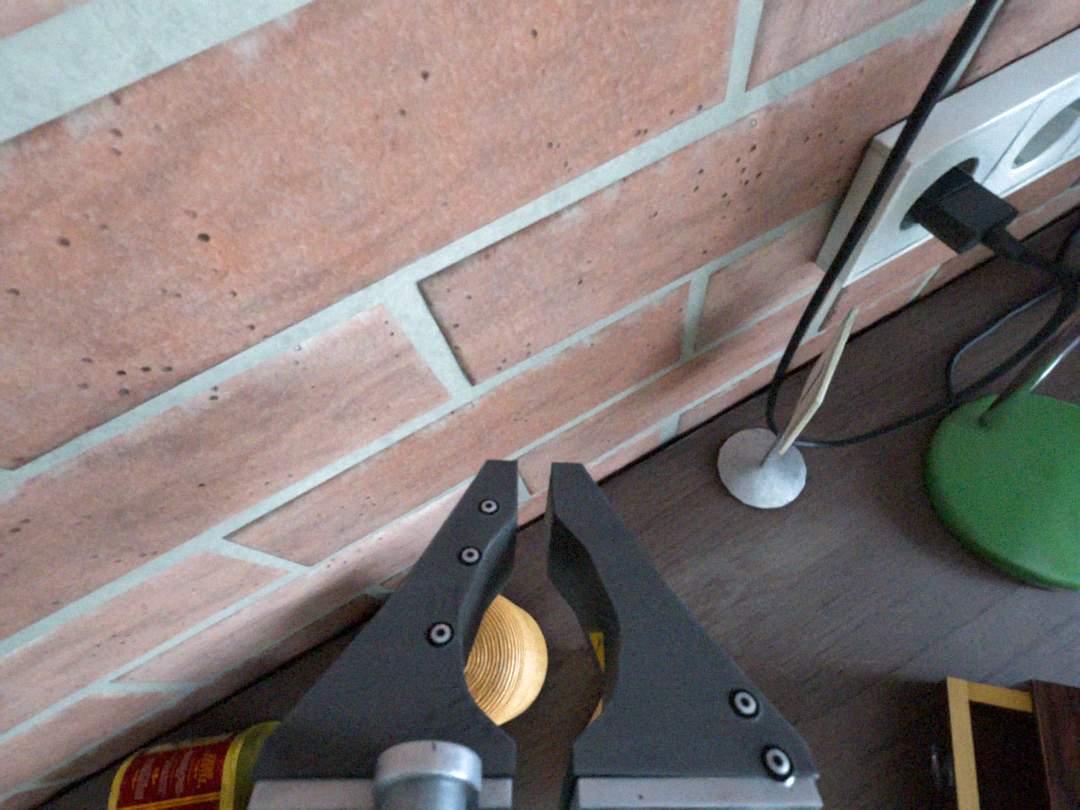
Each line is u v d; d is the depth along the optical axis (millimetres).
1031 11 215
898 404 418
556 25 127
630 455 418
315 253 143
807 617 360
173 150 109
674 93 160
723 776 90
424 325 190
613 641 115
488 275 181
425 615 109
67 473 162
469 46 121
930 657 341
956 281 460
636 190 184
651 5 134
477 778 80
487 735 91
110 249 117
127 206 113
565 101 144
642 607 115
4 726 266
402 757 77
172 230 121
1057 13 225
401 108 124
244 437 187
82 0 88
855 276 285
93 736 333
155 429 165
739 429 427
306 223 135
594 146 161
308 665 391
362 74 115
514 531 137
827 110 201
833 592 365
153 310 133
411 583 115
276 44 104
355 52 111
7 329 120
